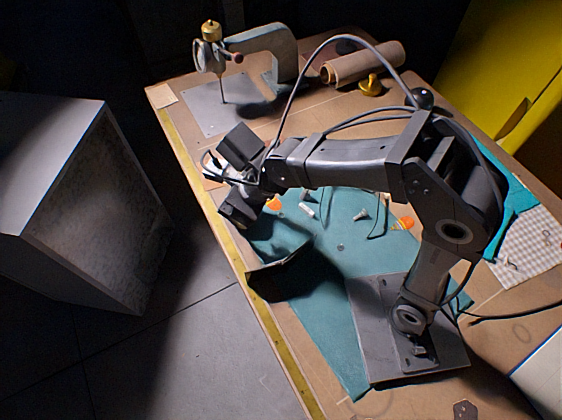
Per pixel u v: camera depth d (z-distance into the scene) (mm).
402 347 607
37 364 1364
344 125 415
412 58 2560
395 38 2705
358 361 617
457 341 623
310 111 978
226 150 535
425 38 2717
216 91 1019
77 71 2412
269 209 793
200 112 968
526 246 751
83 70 2419
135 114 2173
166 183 1878
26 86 2318
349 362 616
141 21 1985
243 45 850
